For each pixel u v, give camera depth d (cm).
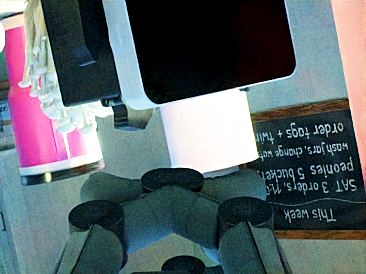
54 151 80.6
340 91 339.6
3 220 377.4
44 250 389.8
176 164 107.8
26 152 81.6
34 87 67.5
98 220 23.4
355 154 339.3
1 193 378.6
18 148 82.7
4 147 379.7
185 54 47.8
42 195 391.8
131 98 46.5
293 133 362.7
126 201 25.5
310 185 361.4
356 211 345.0
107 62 47.9
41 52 65.4
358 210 344.1
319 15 339.8
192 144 105.0
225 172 399.6
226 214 23.5
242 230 22.6
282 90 363.6
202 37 48.8
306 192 364.0
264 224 23.1
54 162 80.6
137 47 45.5
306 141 357.9
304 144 359.2
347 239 350.3
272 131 372.0
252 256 21.5
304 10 345.2
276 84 365.5
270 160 376.6
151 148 442.5
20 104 81.1
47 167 80.7
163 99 46.4
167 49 46.9
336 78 339.8
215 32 49.5
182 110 104.9
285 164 370.1
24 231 381.8
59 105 66.1
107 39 47.4
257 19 52.0
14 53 81.4
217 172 403.9
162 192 24.9
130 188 25.6
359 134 73.5
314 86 349.5
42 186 392.2
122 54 46.2
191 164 105.6
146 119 49.2
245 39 51.2
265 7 52.6
